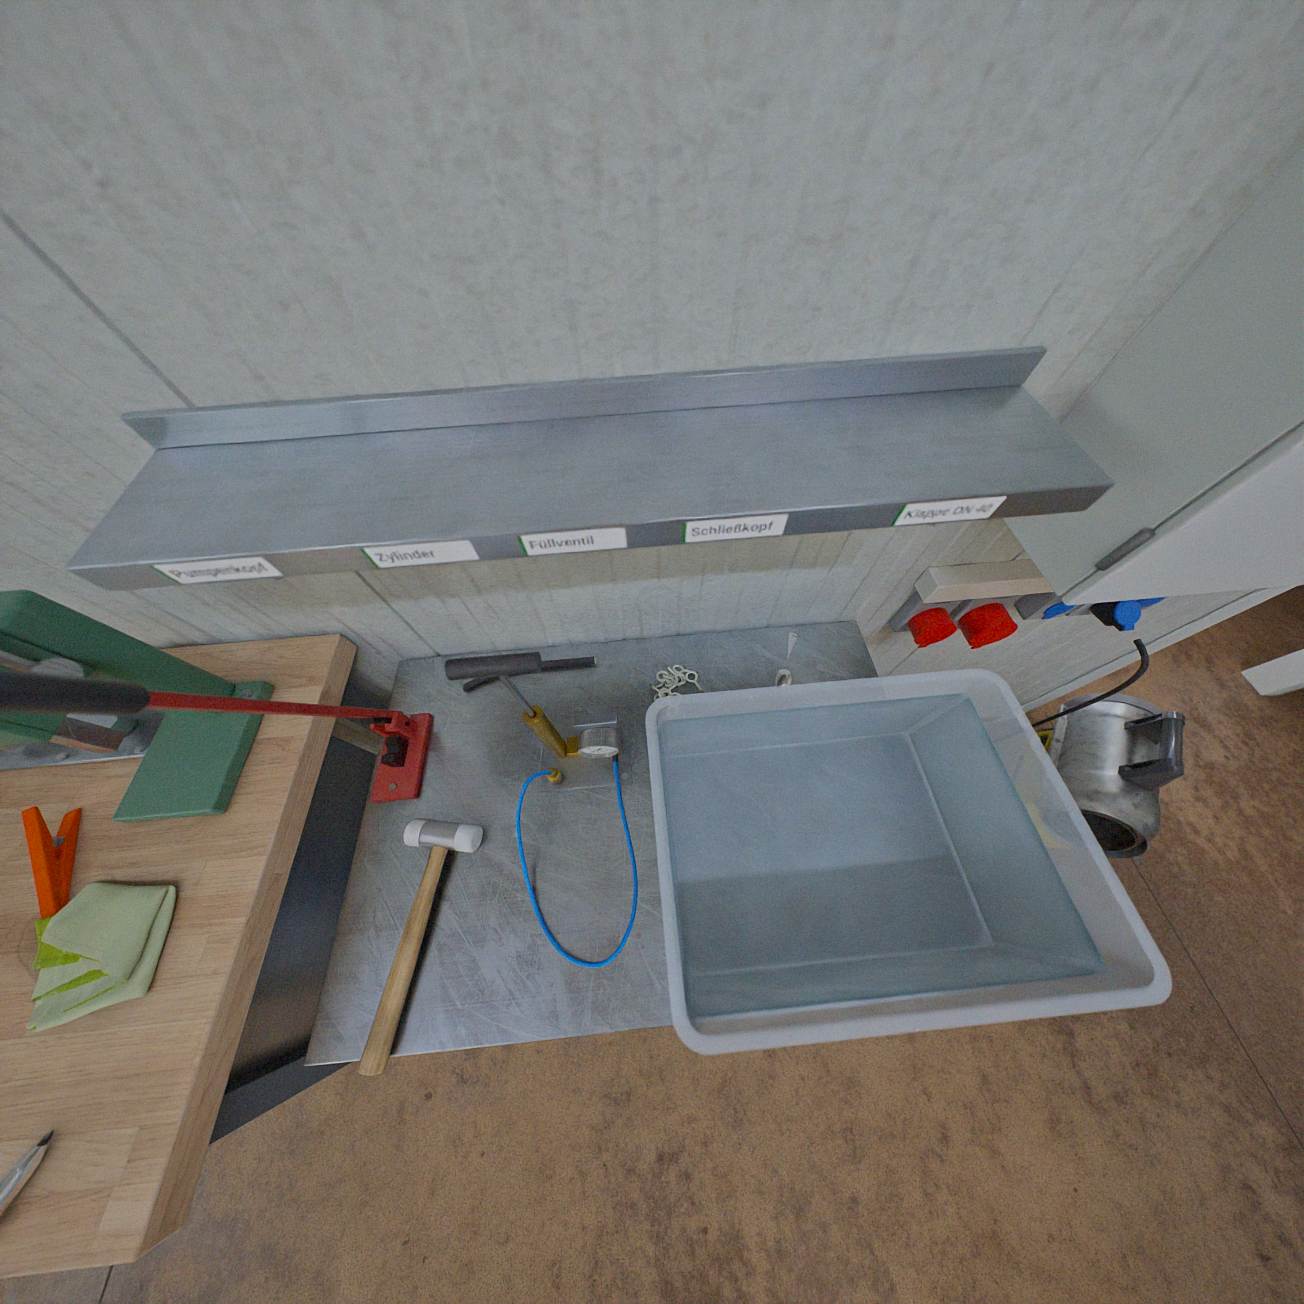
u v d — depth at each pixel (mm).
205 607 608
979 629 741
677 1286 911
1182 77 260
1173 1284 898
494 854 603
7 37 215
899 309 357
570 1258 934
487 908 570
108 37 217
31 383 347
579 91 245
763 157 274
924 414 391
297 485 361
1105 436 420
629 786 646
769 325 359
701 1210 964
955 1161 993
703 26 230
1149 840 1037
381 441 390
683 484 351
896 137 272
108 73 226
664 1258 931
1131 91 264
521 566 594
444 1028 509
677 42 234
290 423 382
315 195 270
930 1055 1085
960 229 315
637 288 327
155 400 366
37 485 426
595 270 317
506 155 263
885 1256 925
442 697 727
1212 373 340
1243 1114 1020
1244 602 872
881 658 971
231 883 501
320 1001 524
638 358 371
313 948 682
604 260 312
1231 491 336
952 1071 1069
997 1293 897
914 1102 1043
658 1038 1113
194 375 352
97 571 325
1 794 560
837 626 781
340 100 241
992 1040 1096
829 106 257
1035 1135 1010
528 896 576
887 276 335
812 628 780
